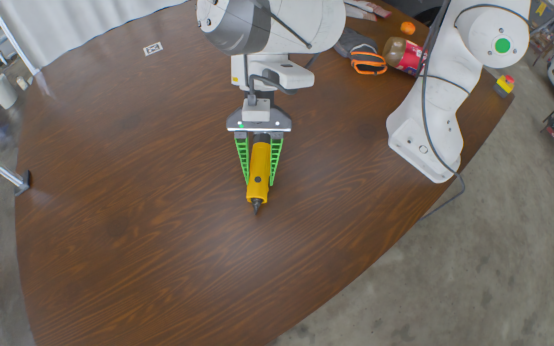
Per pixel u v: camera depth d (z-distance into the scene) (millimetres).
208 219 425
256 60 308
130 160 481
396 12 990
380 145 532
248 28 185
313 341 973
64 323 288
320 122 557
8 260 965
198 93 595
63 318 293
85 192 433
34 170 450
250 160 495
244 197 452
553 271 1075
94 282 341
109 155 486
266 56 308
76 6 650
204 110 564
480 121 610
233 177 472
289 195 458
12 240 1043
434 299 1068
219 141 517
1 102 1622
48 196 418
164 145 506
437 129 441
